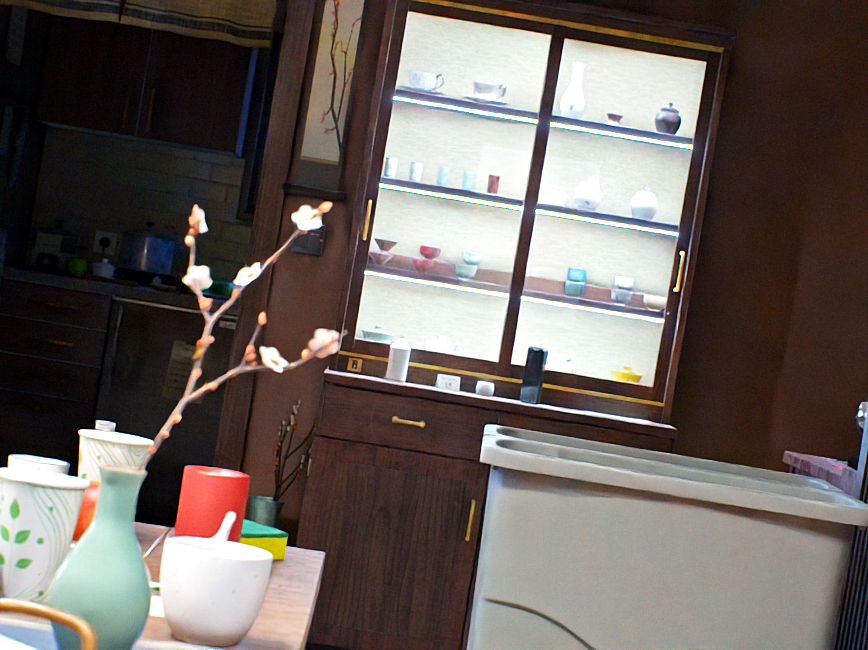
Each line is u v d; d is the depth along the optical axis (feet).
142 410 28.550
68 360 28.640
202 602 6.131
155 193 30.502
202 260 30.541
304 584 7.717
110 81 29.423
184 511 7.700
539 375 19.893
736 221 21.226
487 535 9.687
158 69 29.437
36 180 30.464
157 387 28.548
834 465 17.984
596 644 9.545
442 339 20.738
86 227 30.486
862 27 21.217
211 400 28.571
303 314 21.132
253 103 30.549
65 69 29.403
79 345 28.640
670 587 9.528
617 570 9.532
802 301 21.260
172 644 6.095
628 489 9.521
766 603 9.532
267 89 30.668
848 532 9.562
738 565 9.524
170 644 6.090
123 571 5.540
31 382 28.633
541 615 9.569
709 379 21.253
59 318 28.625
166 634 6.267
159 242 29.594
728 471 11.236
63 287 28.683
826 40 21.211
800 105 21.218
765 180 21.225
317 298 21.133
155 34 29.425
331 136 21.066
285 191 21.017
